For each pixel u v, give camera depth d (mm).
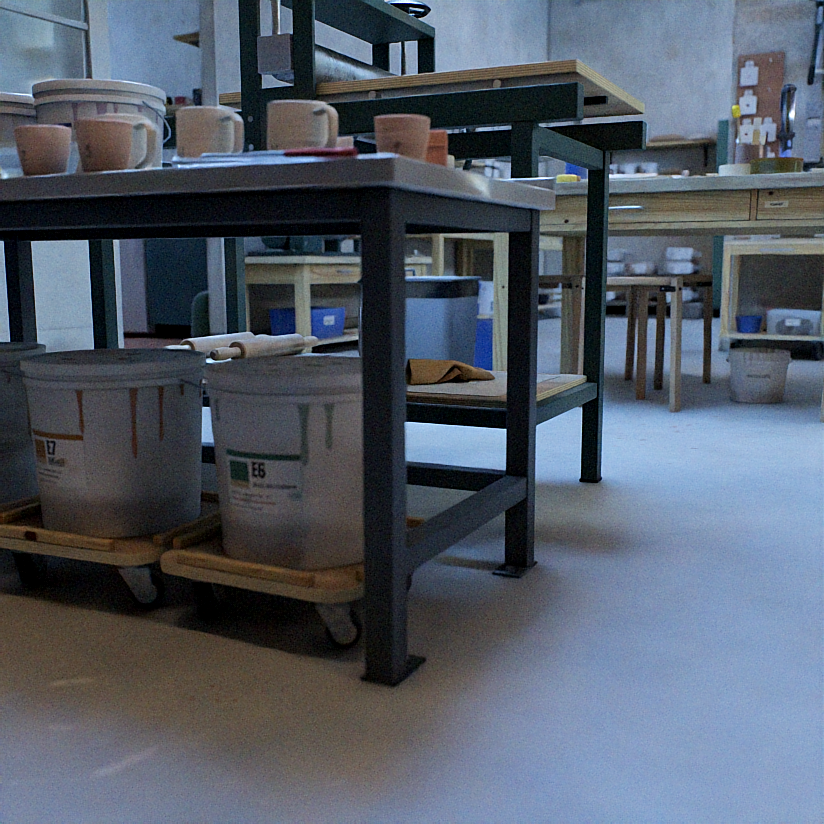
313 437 1252
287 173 1094
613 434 2880
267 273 5232
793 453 2583
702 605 1434
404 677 1181
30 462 1668
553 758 992
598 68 9689
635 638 1308
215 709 1104
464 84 1753
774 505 2027
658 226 3223
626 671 1203
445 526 1284
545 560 1654
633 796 920
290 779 953
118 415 1405
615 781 947
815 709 1098
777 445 2697
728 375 4392
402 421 1140
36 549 1426
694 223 3171
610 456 2550
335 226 1668
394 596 1150
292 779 953
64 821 882
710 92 9261
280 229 1717
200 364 1501
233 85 5223
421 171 1098
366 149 2374
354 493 1291
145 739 1034
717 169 8816
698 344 6087
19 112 1760
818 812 892
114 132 1229
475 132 2247
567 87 1643
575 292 3694
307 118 1239
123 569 1409
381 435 1122
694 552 1697
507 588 1512
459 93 1728
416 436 2856
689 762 983
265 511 1278
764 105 5331
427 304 3600
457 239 7990
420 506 2027
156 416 1433
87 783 947
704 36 9217
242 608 1429
